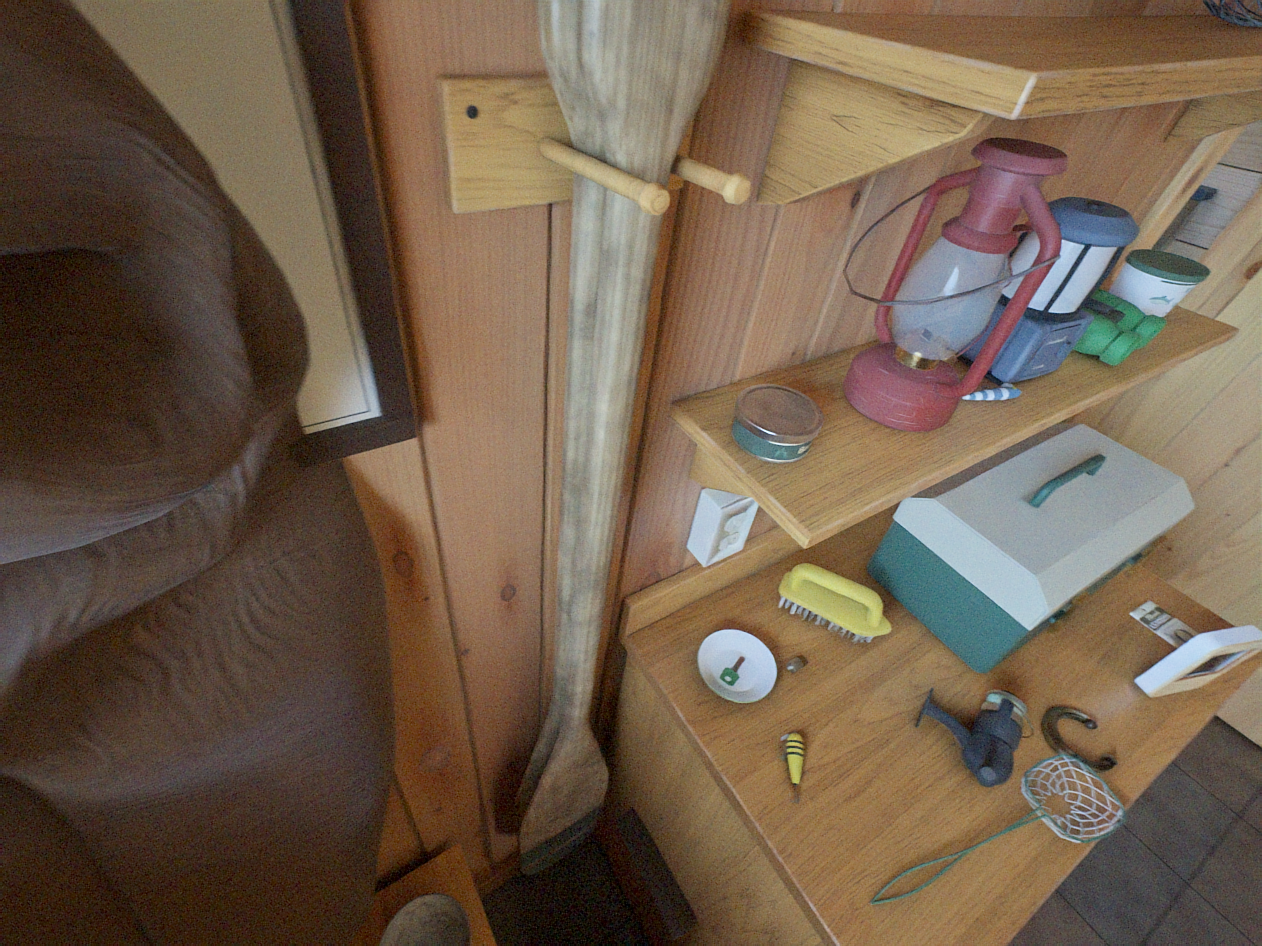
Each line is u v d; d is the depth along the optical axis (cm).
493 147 34.6
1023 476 89.0
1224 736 182.4
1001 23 45.6
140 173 20.7
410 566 55.6
